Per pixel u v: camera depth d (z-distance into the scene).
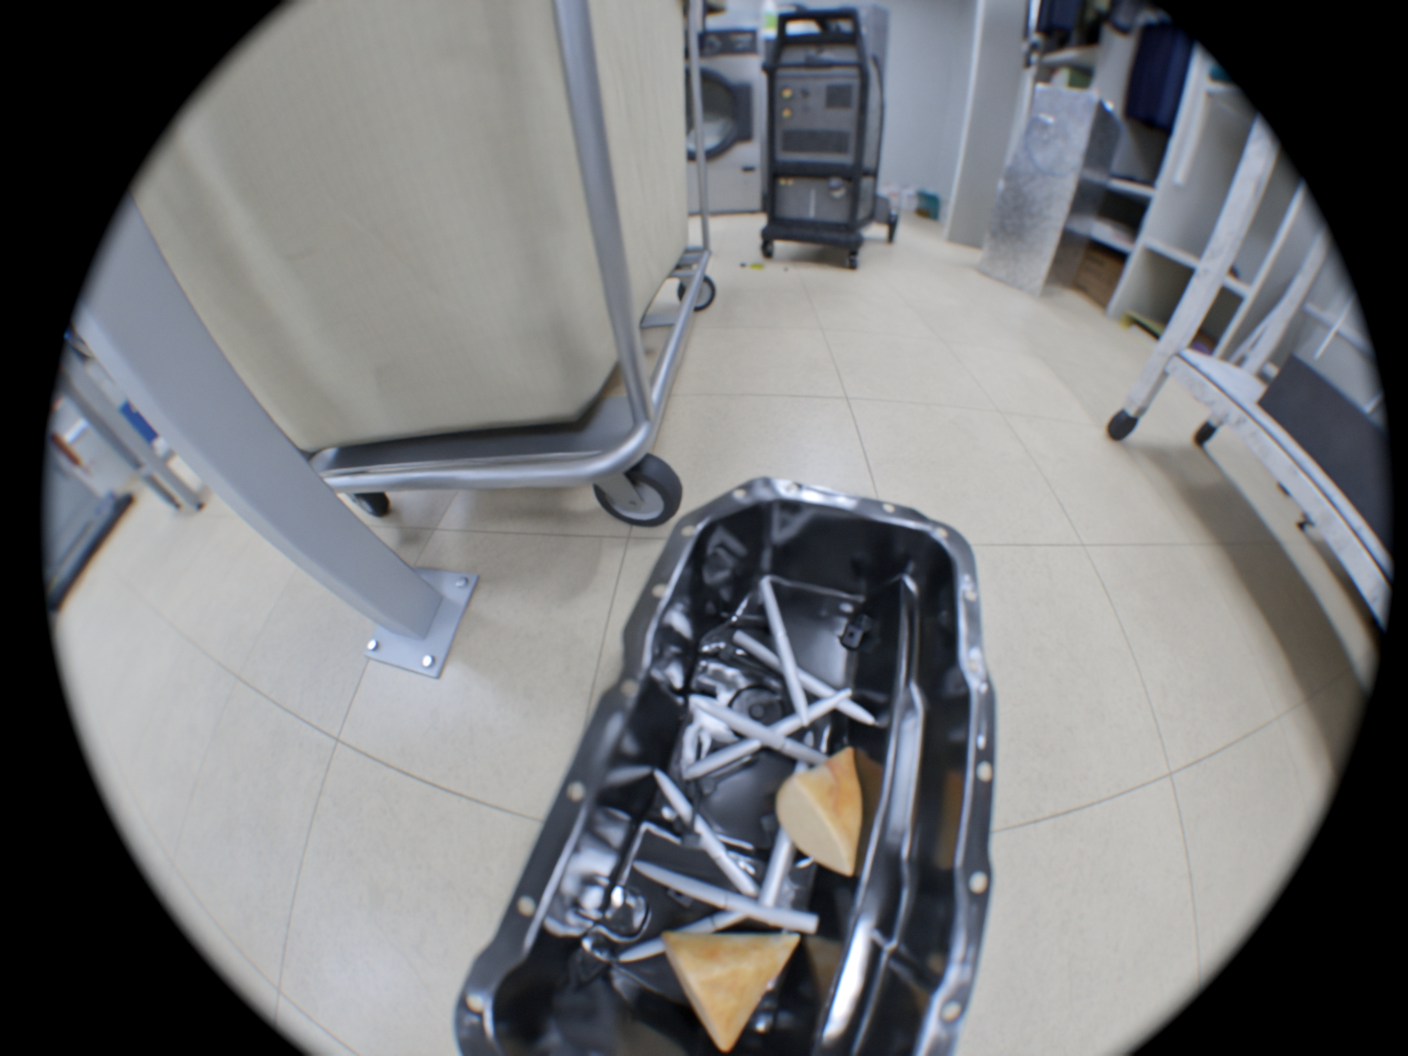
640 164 0.330
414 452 0.337
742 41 1.348
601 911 0.181
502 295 0.206
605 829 0.178
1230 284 0.487
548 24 0.108
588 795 0.163
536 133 0.146
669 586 0.247
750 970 0.138
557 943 0.131
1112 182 0.808
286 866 0.162
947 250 1.590
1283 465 0.197
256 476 0.161
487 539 0.435
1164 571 0.334
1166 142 0.646
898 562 0.302
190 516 0.549
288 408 0.267
